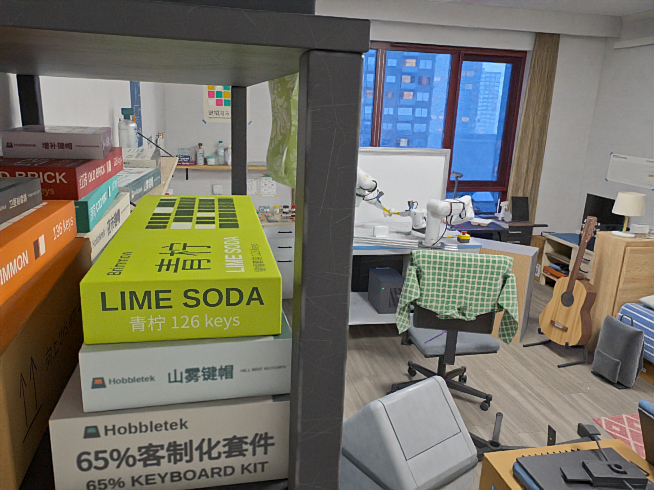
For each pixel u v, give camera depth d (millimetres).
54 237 519
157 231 449
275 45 258
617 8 4812
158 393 339
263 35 255
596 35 5168
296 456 325
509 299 2684
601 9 4877
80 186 674
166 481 351
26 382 372
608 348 3537
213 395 349
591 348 3999
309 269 293
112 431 334
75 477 337
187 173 4836
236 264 368
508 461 2211
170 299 334
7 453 338
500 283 2740
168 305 335
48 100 1142
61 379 464
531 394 3383
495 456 2239
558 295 3929
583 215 5540
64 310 477
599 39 5389
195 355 338
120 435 335
